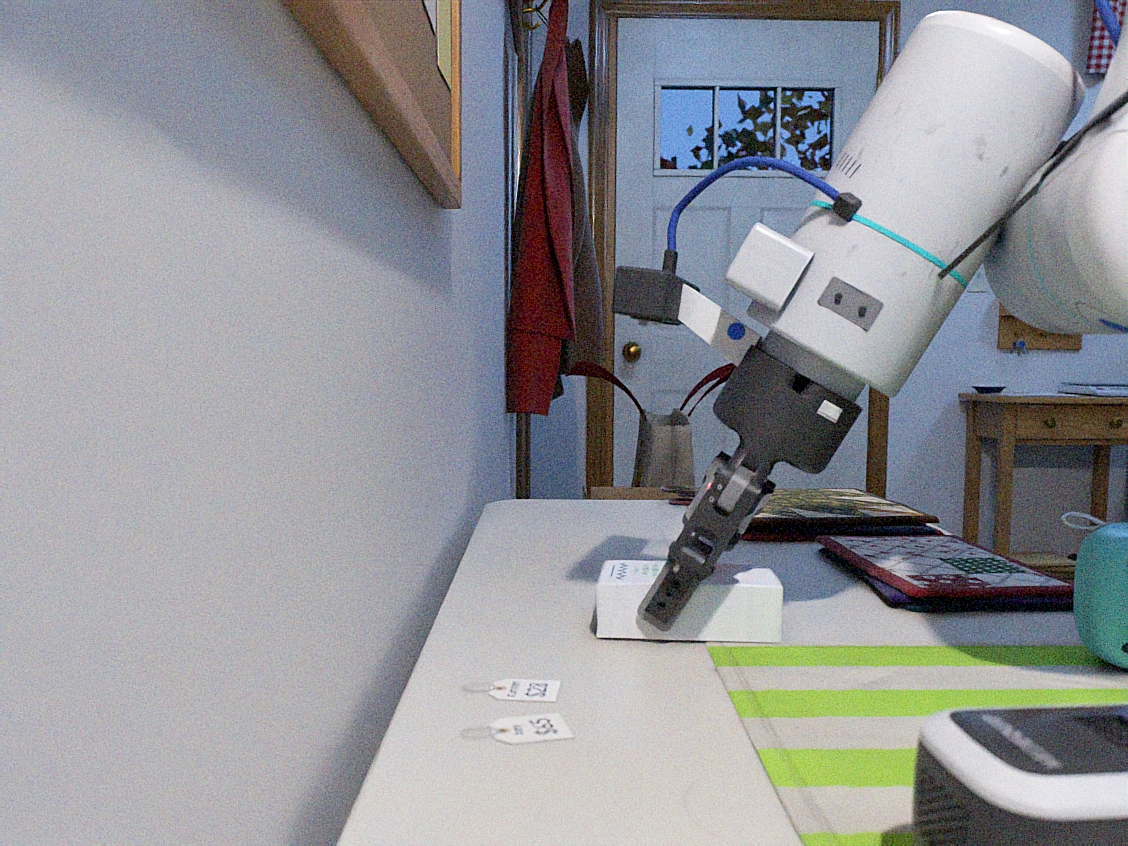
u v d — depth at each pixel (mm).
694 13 3046
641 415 1815
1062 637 548
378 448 473
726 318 535
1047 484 3189
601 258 3107
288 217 309
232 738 257
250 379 271
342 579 393
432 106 590
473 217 1026
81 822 173
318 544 352
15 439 152
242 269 264
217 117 243
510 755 385
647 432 1610
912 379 3156
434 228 690
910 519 839
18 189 152
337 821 384
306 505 335
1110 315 387
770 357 512
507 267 1798
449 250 791
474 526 1065
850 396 515
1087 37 3071
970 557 699
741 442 523
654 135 3079
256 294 276
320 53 349
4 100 148
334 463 377
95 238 178
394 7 447
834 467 3178
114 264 186
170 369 214
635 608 537
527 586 663
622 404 3154
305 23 313
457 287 860
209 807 239
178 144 217
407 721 420
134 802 196
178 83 217
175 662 218
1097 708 286
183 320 222
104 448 182
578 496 3178
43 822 160
